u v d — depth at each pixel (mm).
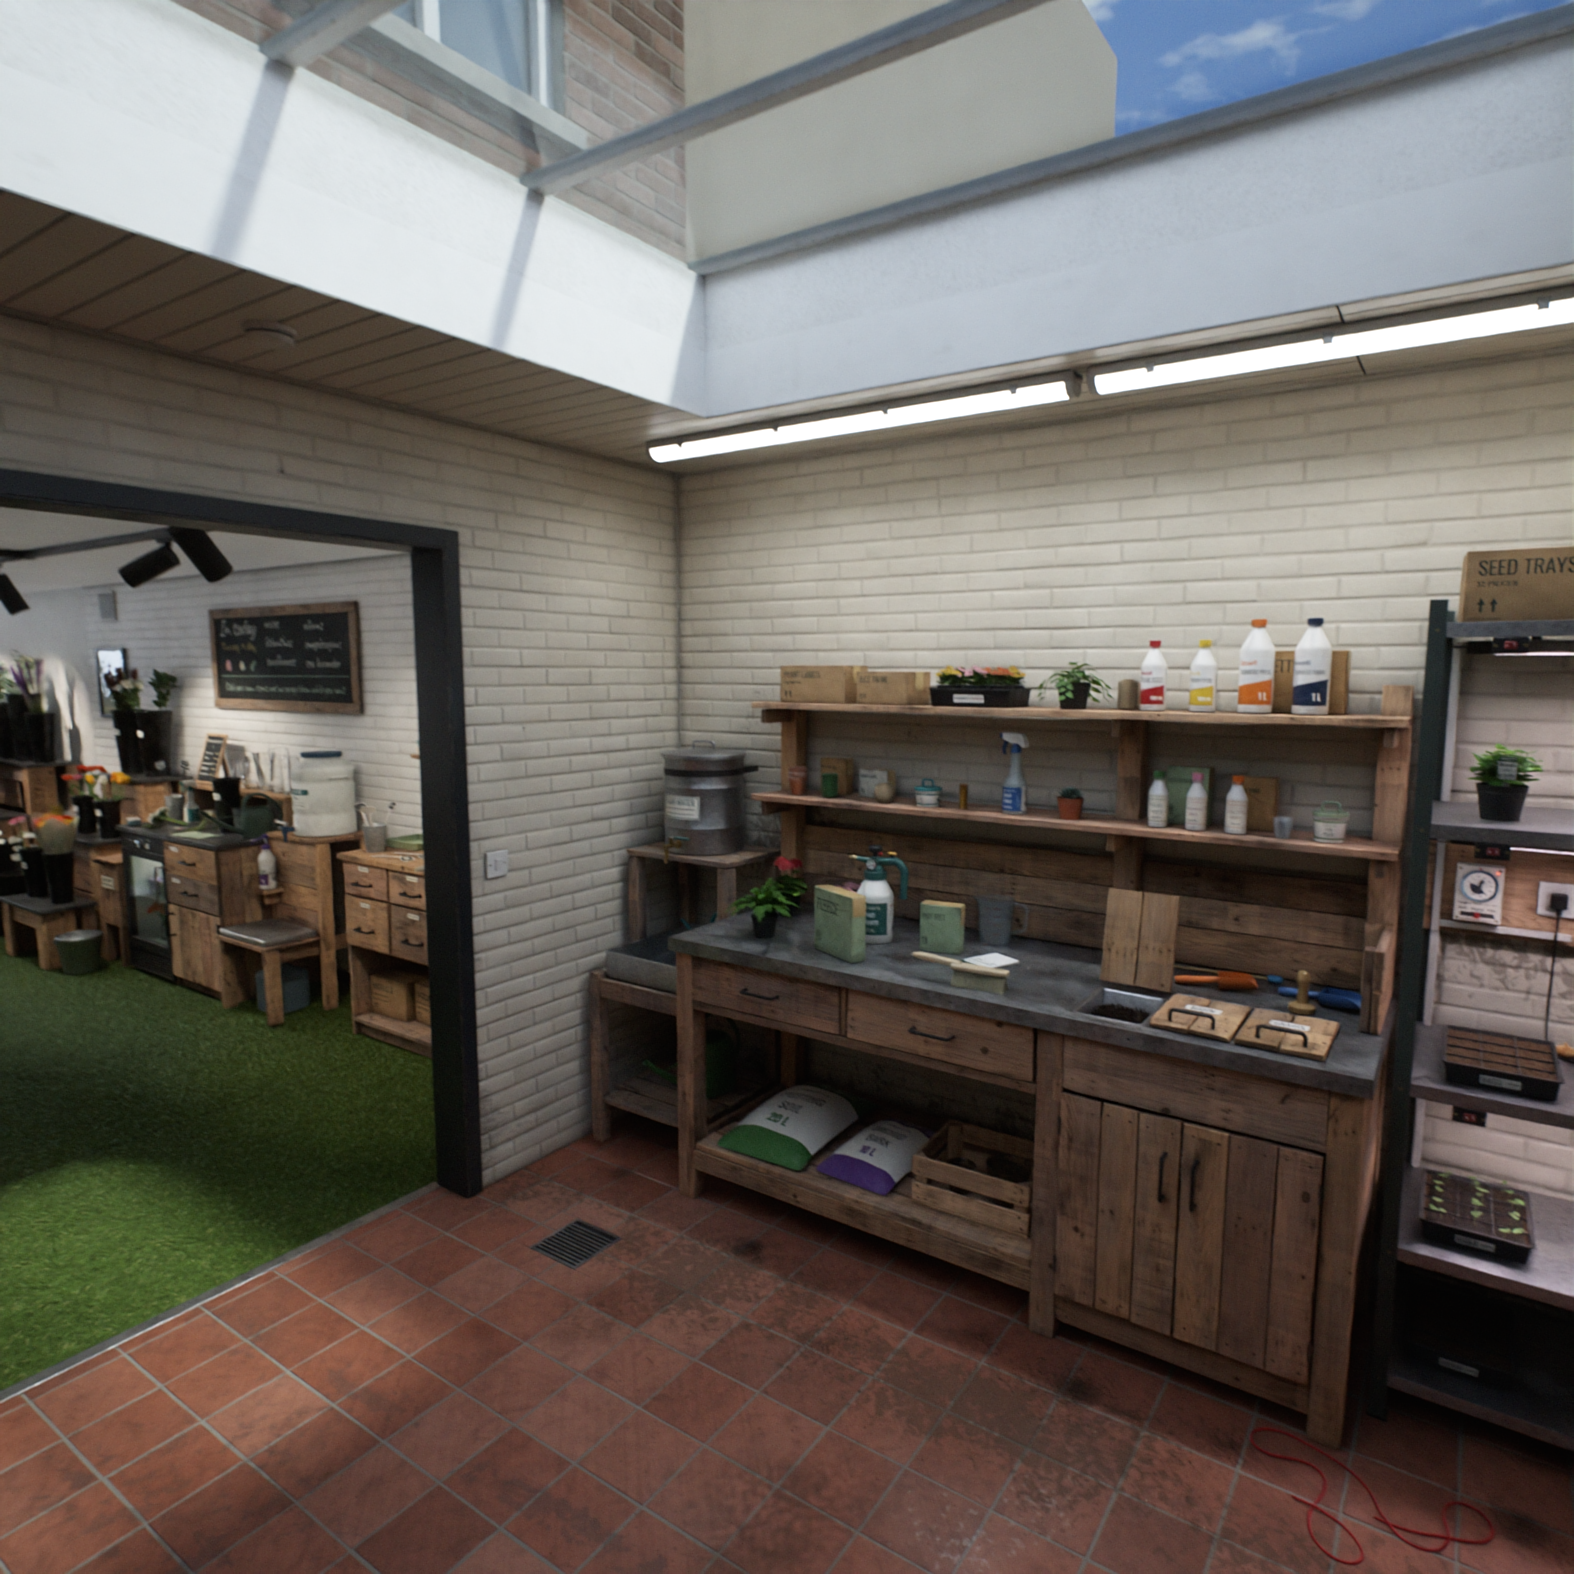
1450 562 2562
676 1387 2480
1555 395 2412
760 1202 3345
